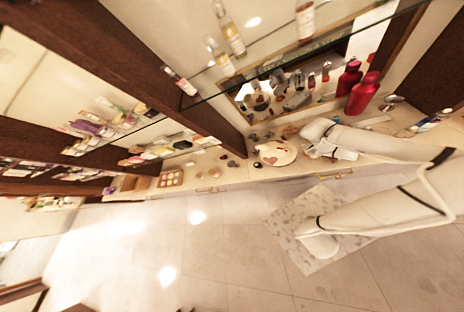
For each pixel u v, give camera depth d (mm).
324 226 367
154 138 963
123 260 1949
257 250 1283
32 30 204
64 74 478
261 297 1110
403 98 594
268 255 1226
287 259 1155
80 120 625
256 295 1130
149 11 341
